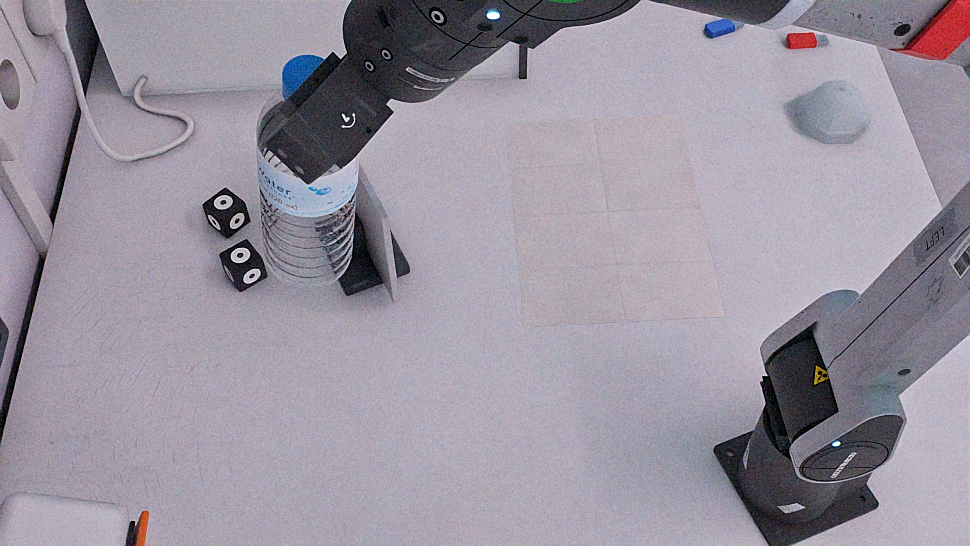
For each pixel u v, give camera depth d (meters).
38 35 0.869
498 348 0.871
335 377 0.857
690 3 0.389
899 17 0.407
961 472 0.798
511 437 0.822
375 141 1.013
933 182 1.959
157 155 1.007
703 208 0.957
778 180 0.975
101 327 0.890
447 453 0.815
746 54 1.077
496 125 1.023
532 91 1.050
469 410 0.837
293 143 0.440
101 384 0.857
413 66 0.442
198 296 0.907
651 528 0.775
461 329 0.883
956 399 0.835
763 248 0.928
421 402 0.842
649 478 0.799
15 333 0.895
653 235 0.939
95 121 1.036
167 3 0.967
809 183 0.972
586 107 1.036
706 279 0.909
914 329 0.593
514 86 1.055
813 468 0.671
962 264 0.560
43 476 0.809
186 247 0.940
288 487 0.800
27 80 0.842
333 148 0.446
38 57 0.867
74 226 0.956
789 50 1.080
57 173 1.007
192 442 0.824
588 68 1.069
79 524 0.464
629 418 0.830
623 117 1.026
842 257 0.921
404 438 0.823
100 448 0.822
